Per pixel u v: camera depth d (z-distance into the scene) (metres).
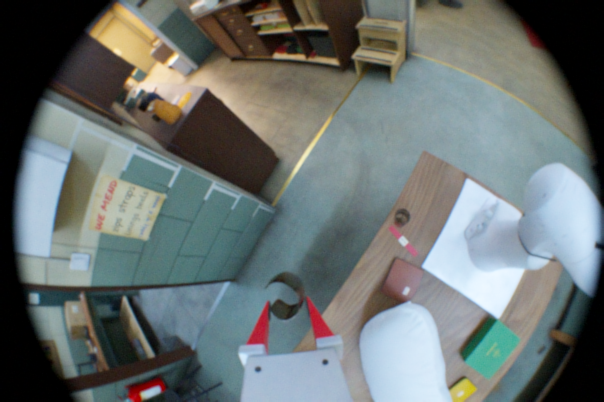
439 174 0.526
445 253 0.477
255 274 1.539
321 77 1.692
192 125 0.892
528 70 0.924
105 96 0.486
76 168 0.377
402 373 0.320
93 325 1.229
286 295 1.420
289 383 0.129
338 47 1.351
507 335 0.330
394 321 0.379
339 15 1.107
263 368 0.144
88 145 0.384
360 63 1.458
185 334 1.718
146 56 4.188
